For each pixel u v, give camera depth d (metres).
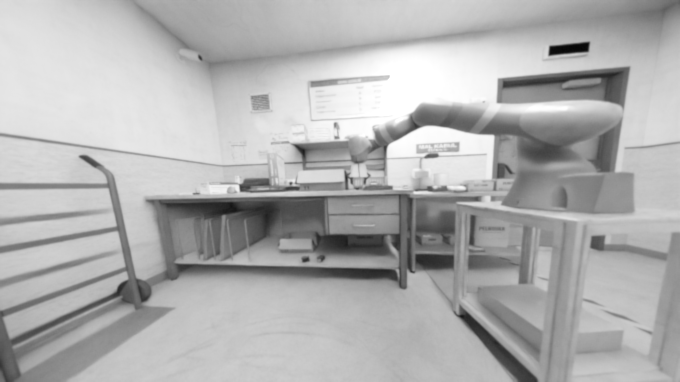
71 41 0.830
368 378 0.547
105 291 0.910
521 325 0.560
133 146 1.047
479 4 1.153
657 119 1.268
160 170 1.187
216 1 1.088
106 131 0.936
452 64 1.408
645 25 1.245
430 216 1.582
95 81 0.903
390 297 0.935
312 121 1.588
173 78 1.296
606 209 0.433
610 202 0.431
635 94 1.303
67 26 0.820
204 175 1.530
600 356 0.494
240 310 0.868
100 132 0.914
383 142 0.814
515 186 0.596
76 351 0.664
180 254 1.299
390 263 1.055
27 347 0.693
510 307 0.601
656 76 1.265
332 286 1.053
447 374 0.552
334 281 1.107
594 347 0.504
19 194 0.688
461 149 1.482
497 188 1.107
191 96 1.435
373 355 0.620
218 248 1.269
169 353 0.650
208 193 1.091
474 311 0.690
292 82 1.563
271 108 1.598
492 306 0.664
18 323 0.676
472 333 0.699
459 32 1.364
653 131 1.287
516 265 1.247
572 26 1.292
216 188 1.127
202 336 0.721
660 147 1.260
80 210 0.838
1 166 0.655
